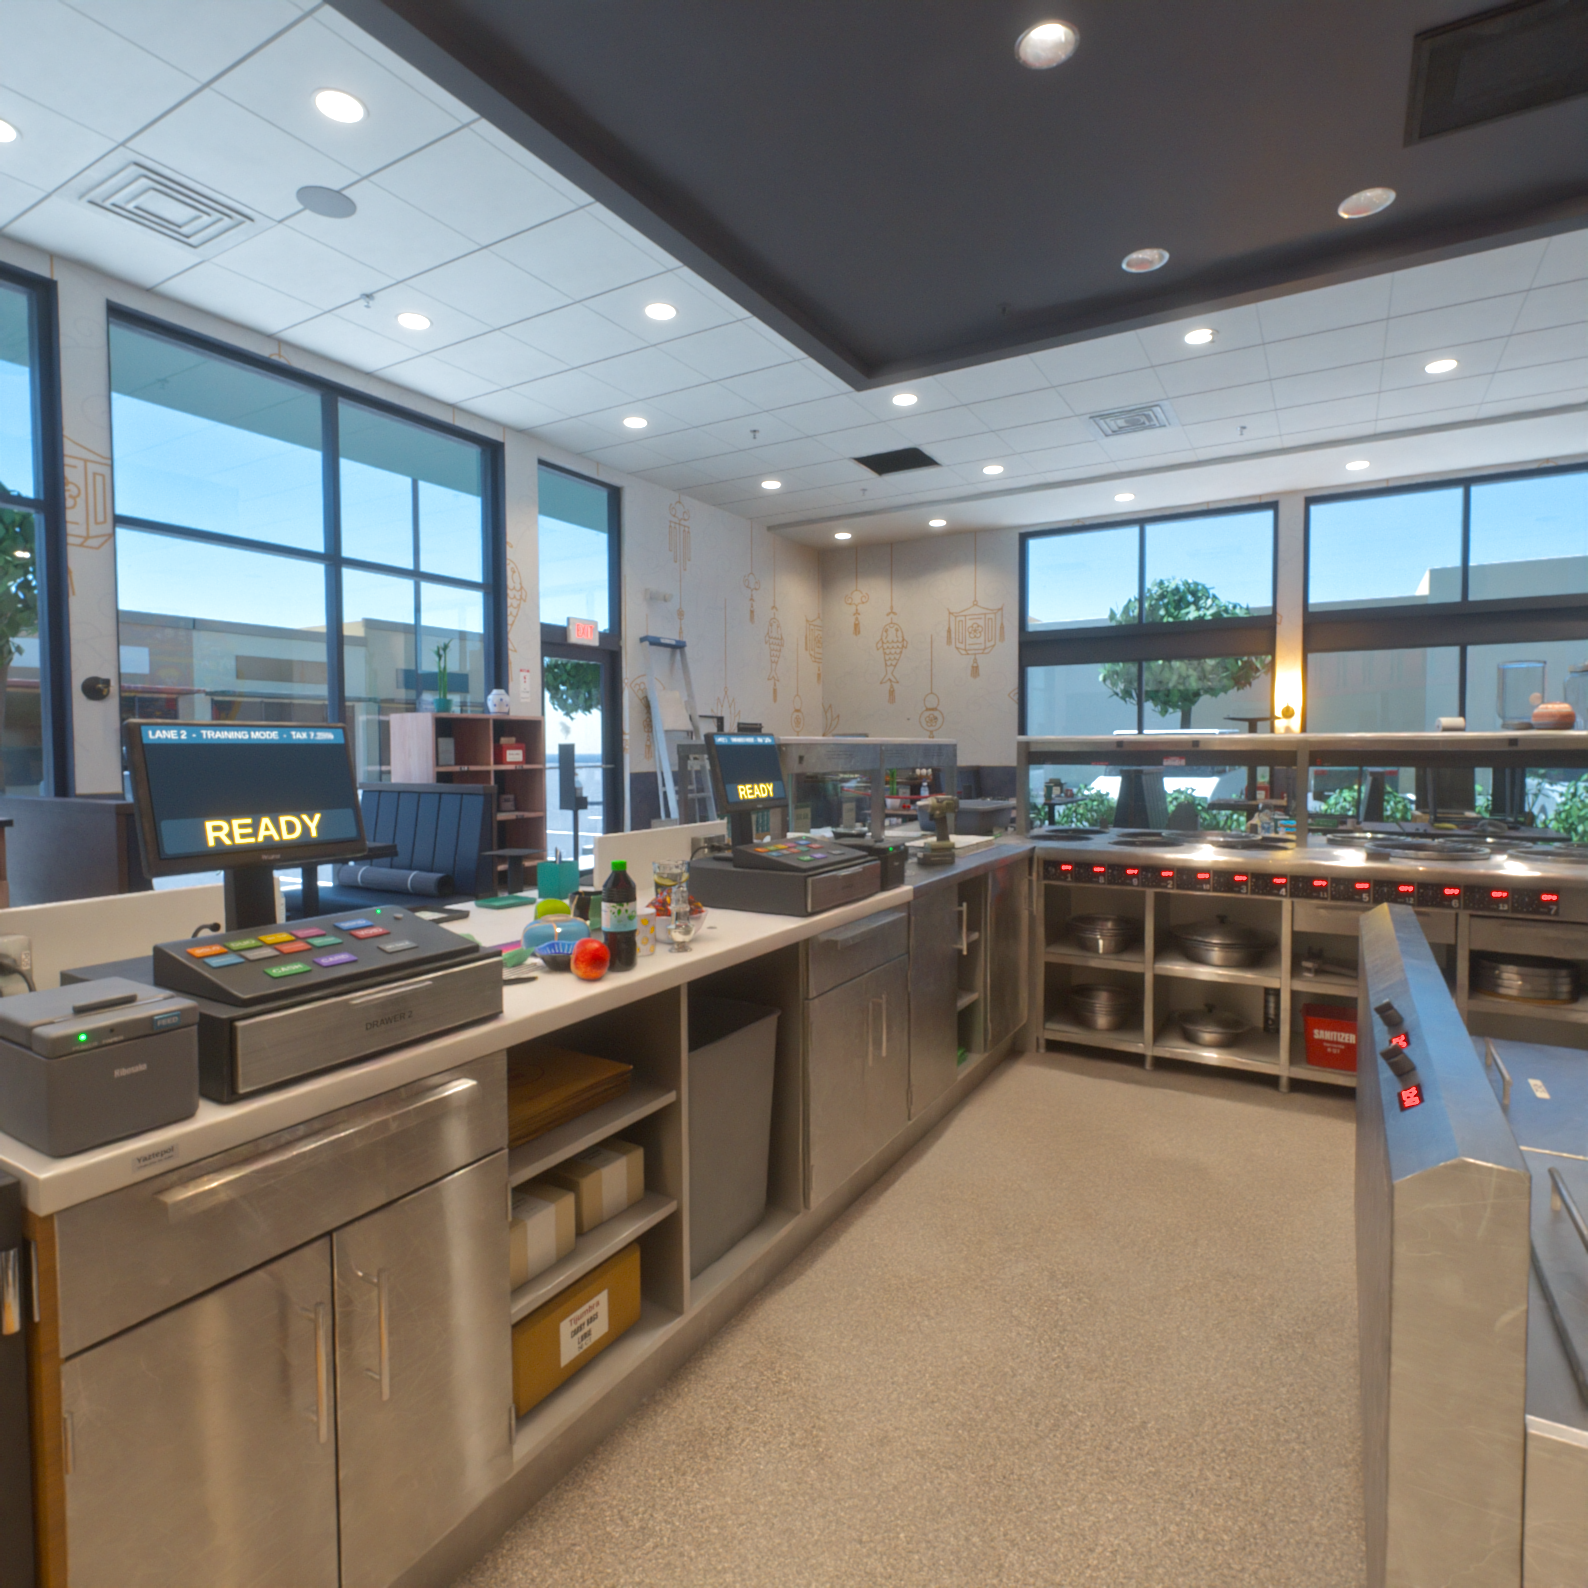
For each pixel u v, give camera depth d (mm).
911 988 2724
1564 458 7288
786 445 7090
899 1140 2825
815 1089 2228
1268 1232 2398
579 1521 1512
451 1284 1313
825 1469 1619
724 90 2808
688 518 8542
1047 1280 2188
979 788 9756
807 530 9669
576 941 1766
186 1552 1012
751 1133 2100
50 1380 904
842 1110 2352
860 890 2429
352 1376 1181
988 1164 2795
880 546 10347
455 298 4749
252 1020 1071
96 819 3658
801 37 2599
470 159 3629
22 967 1362
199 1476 1023
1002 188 3308
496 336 5190
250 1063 1068
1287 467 7549
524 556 6836
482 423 6484
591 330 5121
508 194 3859
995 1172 2743
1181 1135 2996
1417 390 6047
